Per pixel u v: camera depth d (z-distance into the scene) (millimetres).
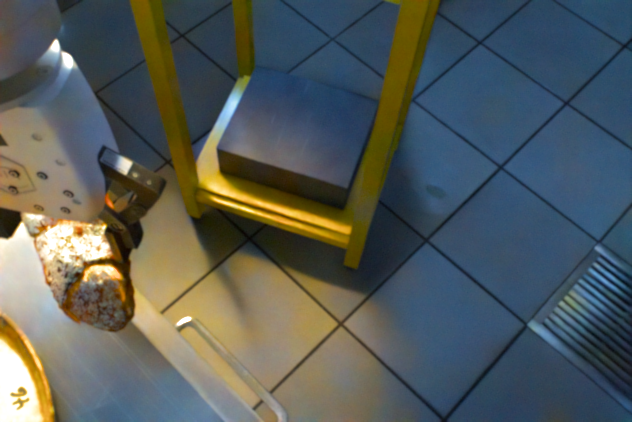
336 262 1577
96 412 529
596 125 1805
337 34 1918
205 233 1597
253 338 1481
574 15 1994
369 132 1495
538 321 1530
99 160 397
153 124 1739
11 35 310
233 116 1456
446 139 1759
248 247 1586
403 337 1497
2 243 594
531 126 1792
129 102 1769
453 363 1474
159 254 1566
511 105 1822
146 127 1734
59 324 561
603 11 2007
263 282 1545
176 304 1510
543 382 1463
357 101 1491
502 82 1859
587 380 1470
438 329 1510
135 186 409
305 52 1878
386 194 1671
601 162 1747
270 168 1415
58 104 351
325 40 1903
